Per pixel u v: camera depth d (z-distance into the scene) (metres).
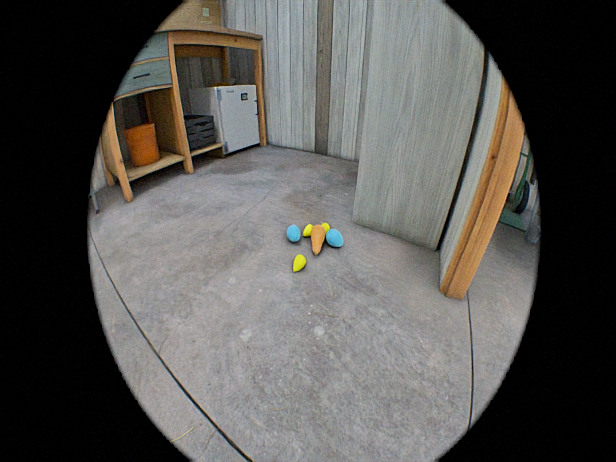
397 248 0.862
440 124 0.670
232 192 1.249
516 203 1.118
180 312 0.588
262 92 1.936
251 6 1.689
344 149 1.814
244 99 1.804
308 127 1.909
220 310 0.605
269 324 0.578
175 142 1.454
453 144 0.672
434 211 0.794
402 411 0.411
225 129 1.717
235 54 1.986
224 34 1.418
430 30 0.571
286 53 1.726
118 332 0.504
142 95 1.446
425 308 0.627
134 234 0.884
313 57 1.628
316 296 0.659
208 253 0.805
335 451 0.358
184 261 0.763
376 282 0.712
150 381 0.424
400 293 0.675
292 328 0.571
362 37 1.392
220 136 1.754
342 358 0.509
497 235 0.957
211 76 1.973
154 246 0.824
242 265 0.760
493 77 0.469
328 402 0.430
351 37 1.428
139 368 0.441
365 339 0.549
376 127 0.788
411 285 0.702
